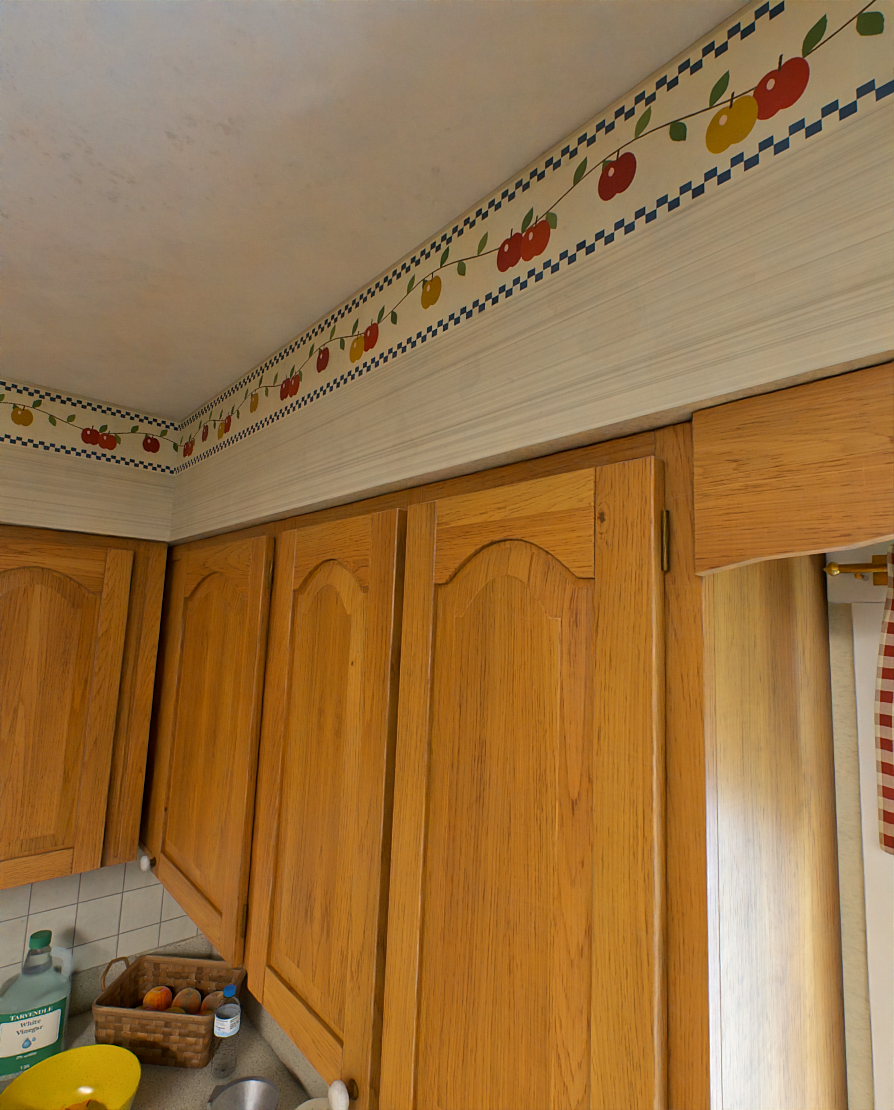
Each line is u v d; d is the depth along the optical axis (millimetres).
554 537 545
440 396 680
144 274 840
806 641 602
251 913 959
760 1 439
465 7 459
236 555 1121
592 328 524
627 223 507
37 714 1237
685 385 451
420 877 632
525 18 466
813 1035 545
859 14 385
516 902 533
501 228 630
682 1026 431
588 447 552
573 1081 476
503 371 605
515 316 600
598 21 465
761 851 495
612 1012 451
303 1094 1285
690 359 450
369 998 674
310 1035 756
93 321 982
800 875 550
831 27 397
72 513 1292
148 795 1440
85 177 656
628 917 450
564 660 524
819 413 392
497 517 604
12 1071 1292
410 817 655
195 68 520
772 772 521
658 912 438
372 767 719
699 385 442
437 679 658
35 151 622
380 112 557
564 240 559
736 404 434
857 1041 598
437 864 621
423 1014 617
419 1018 619
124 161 631
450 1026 577
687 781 448
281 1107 1249
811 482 391
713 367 435
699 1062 420
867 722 606
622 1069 441
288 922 830
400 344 753
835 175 386
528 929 520
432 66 509
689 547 467
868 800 598
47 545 1267
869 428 369
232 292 877
